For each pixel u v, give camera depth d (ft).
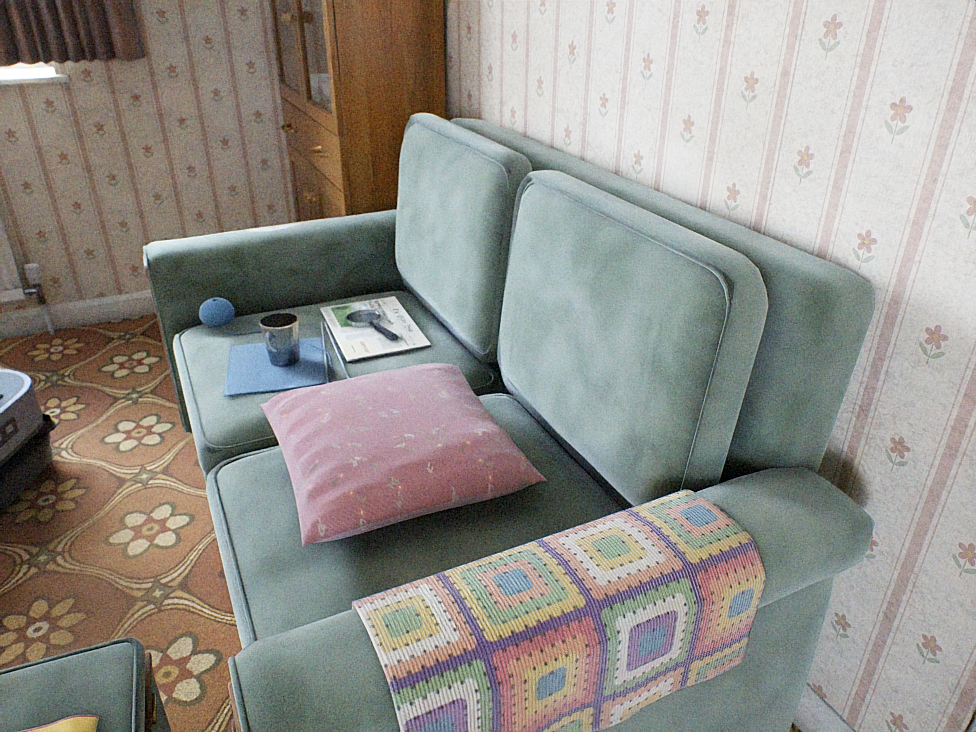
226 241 5.986
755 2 3.621
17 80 7.738
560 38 5.227
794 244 3.713
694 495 3.175
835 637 4.018
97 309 9.120
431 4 6.666
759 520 3.021
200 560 5.580
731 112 3.912
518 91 5.927
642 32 4.422
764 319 3.068
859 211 3.338
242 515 3.884
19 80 7.745
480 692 2.430
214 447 4.509
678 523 2.978
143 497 6.228
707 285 3.075
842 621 3.948
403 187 5.848
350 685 2.353
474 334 5.090
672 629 2.759
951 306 3.040
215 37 8.432
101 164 8.494
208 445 4.529
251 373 5.073
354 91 6.707
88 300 9.051
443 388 4.186
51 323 8.843
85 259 8.858
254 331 5.671
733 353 3.060
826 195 3.480
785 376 3.259
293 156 8.875
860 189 3.310
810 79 3.428
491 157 4.759
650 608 2.697
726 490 3.199
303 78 7.586
